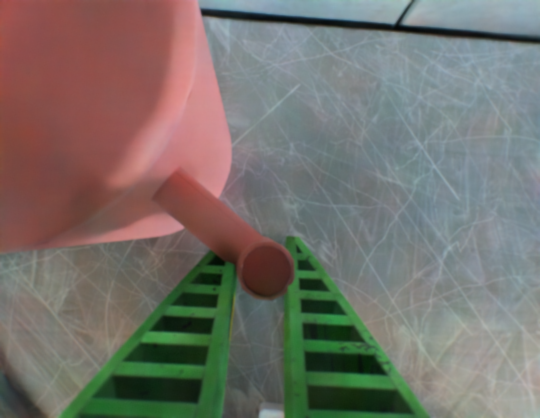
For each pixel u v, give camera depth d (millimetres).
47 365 289
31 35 103
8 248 104
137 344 104
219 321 112
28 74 103
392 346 299
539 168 308
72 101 103
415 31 319
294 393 93
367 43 306
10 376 288
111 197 106
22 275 291
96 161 103
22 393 288
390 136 304
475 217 305
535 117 309
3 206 102
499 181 306
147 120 104
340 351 105
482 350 301
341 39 306
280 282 128
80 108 103
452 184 305
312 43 305
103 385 93
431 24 307
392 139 304
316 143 302
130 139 104
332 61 305
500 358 302
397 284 301
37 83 103
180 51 105
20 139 102
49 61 103
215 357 101
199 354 106
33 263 291
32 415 284
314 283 133
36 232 103
